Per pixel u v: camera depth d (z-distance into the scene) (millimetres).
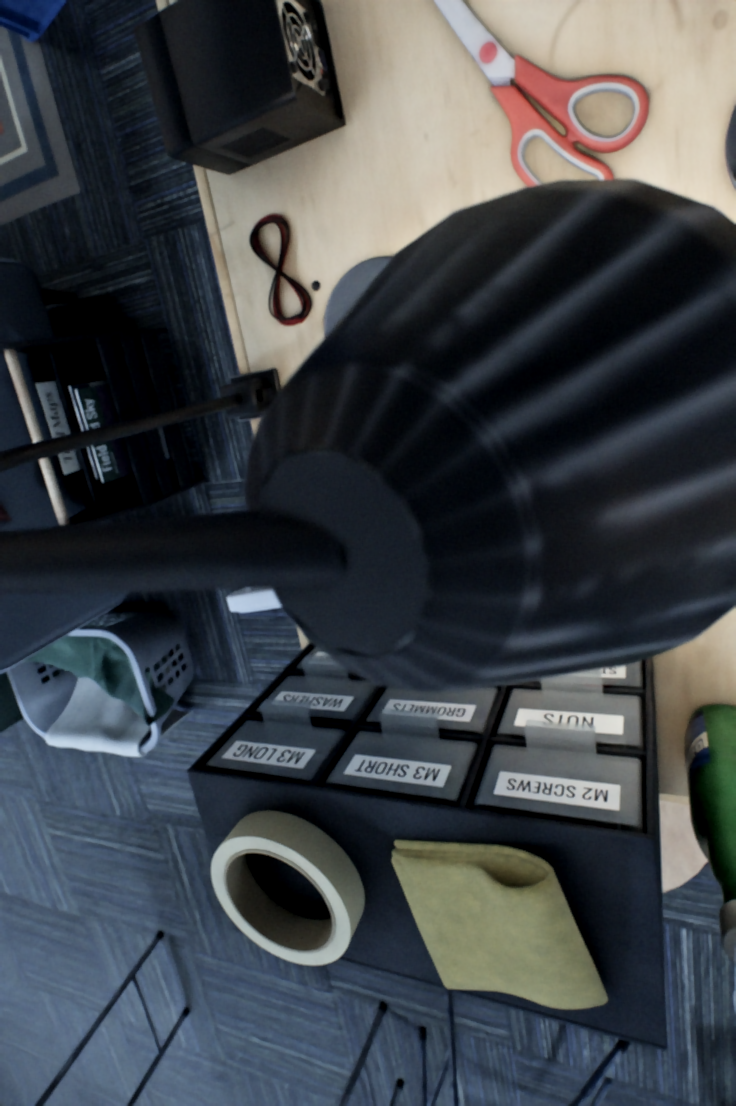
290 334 529
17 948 3098
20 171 1607
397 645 67
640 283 71
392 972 422
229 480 1662
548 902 320
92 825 2469
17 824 2702
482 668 68
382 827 382
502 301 68
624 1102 1815
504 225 80
